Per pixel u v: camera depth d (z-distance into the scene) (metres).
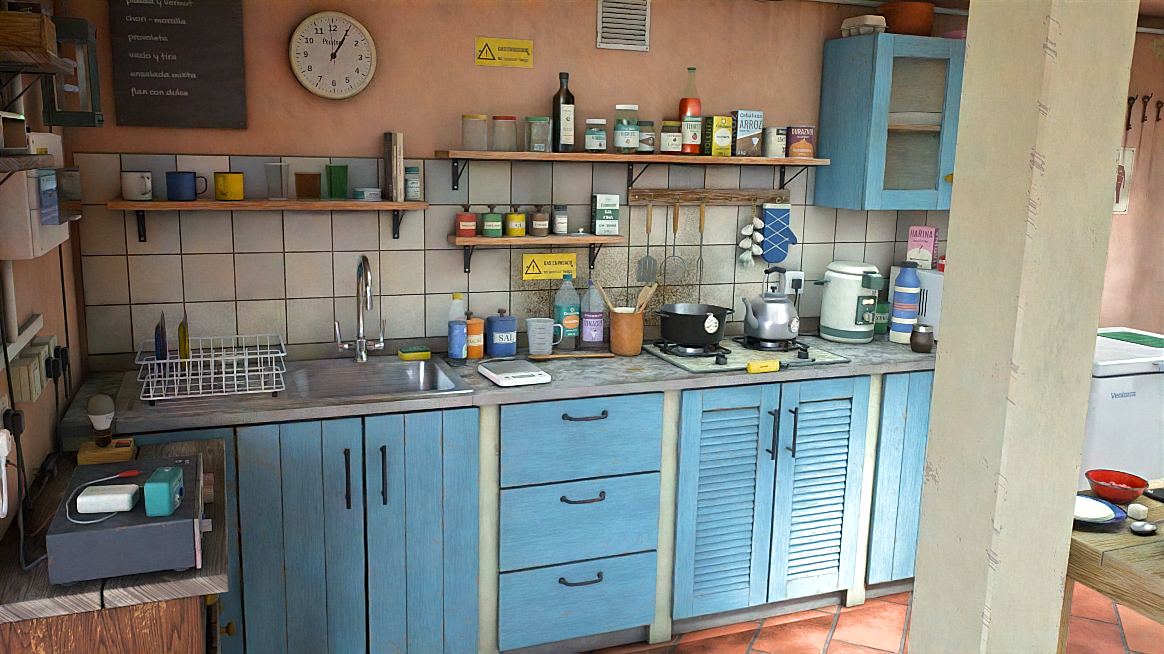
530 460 2.718
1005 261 1.566
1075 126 1.511
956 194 1.663
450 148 3.059
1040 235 1.526
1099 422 3.514
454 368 2.919
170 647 1.596
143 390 2.497
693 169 3.387
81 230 2.702
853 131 3.352
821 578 3.200
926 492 1.769
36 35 1.697
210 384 2.674
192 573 1.599
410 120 2.995
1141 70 4.110
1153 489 2.062
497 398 2.634
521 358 3.080
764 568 3.102
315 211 2.931
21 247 1.747
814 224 3.620
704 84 3.351
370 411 2.507
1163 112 4.205
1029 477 1.617
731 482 3.002
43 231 1.803
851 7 3.516
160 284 2.805
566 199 3.229
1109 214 1.574
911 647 1.828
